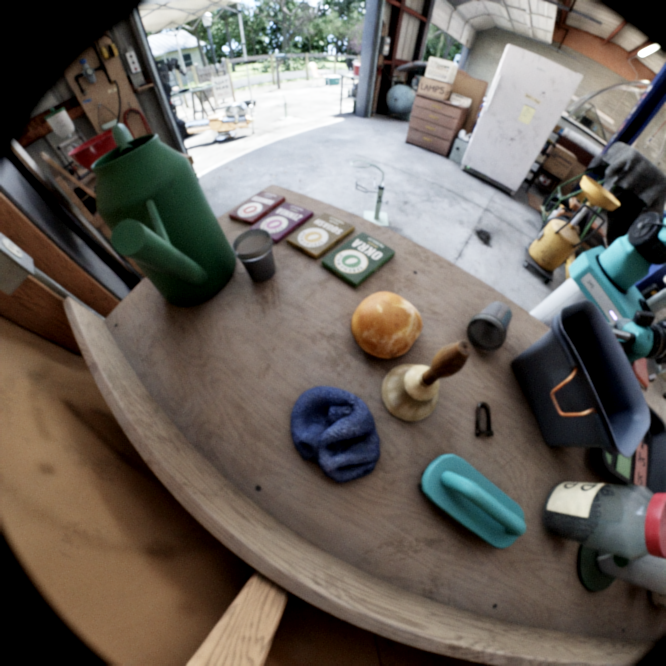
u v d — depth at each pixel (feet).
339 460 0.768
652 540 0.324
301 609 0.626
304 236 1.318
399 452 0.914
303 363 1.026
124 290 2.647
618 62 6.638
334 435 0.797
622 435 0.640
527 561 0.719
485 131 6.395
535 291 5.573
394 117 12.074
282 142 8.133
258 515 0.667
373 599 0.505
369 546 0.732
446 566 0.711
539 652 0.354
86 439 0.572
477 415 1.001
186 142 8.374
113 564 0.294
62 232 1.332
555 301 2.283
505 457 0.943
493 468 0.917
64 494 0.319
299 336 1.078
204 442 0.812
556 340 0.776
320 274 1.249
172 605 0.321
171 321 1.016
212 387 0.917
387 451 0.911
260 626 0.280
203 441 0.813
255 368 0.985
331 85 19.507
